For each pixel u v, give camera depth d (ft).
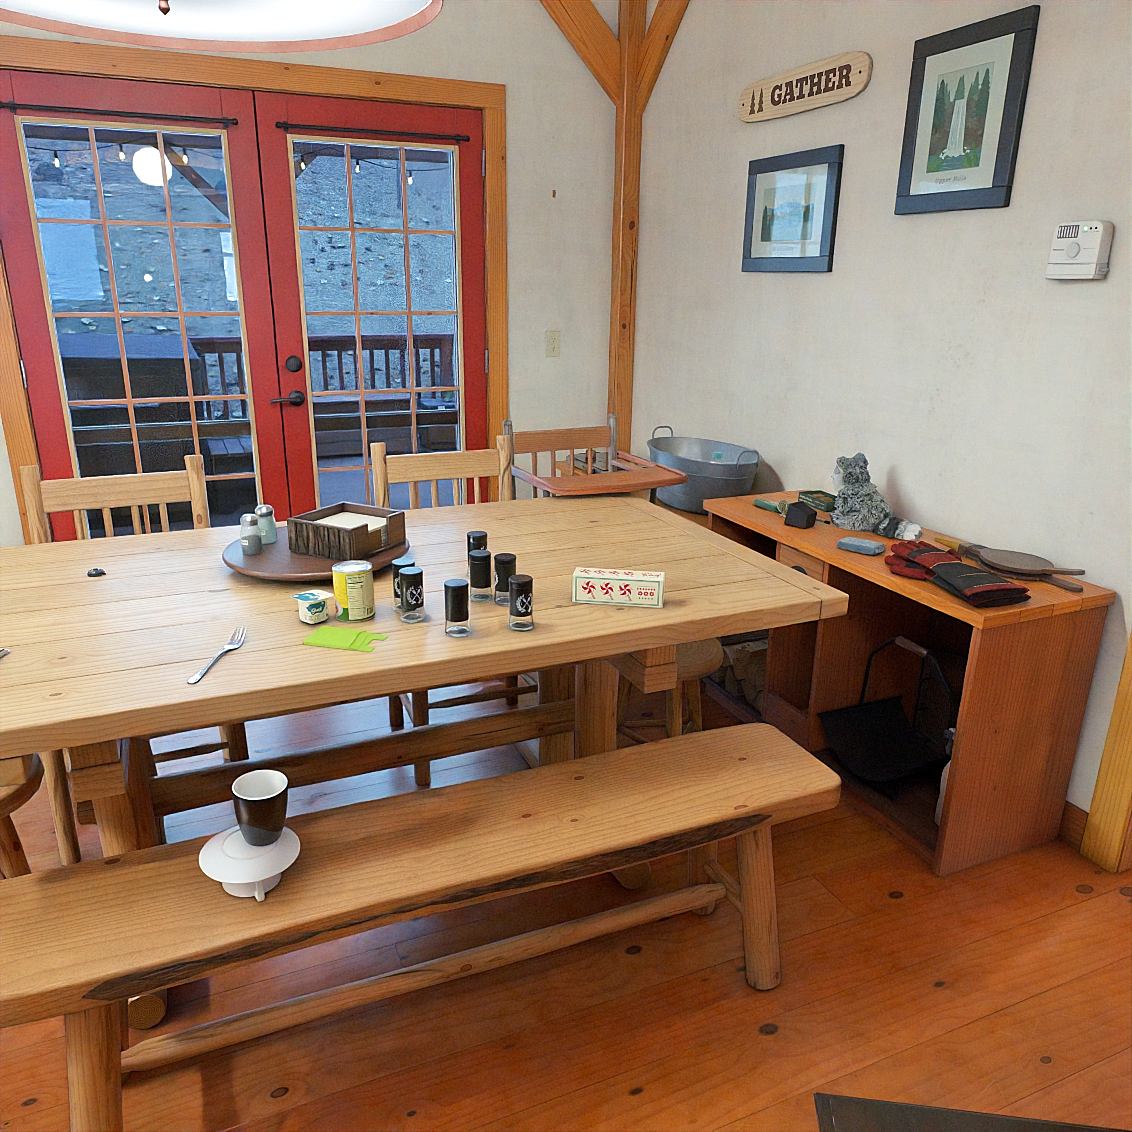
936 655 8.690
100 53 10.198
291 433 12.351
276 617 5.705
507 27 11.911
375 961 6.258
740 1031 5.712
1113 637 7.088
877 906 6.864
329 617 5.715
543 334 13.387
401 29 5.610
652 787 5.695
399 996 5.957
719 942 6.474
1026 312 7.458
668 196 12.334
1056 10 6.911
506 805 5.483
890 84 8.504
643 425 13.759
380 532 6.652
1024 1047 5.617
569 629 5.566
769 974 5.986
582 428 10.333
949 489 8.426
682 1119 5.111
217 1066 5.417
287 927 4.462
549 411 13.797
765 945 5.926
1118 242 6.681
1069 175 6.972
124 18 5.400
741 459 11.054
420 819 5.333
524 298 13.106
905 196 8.407
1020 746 7.113
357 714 9.758
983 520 8.109
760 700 9.316
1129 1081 5.387
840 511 8.617
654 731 9.466
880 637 8.512
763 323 10.725
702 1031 5.709
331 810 5.412
